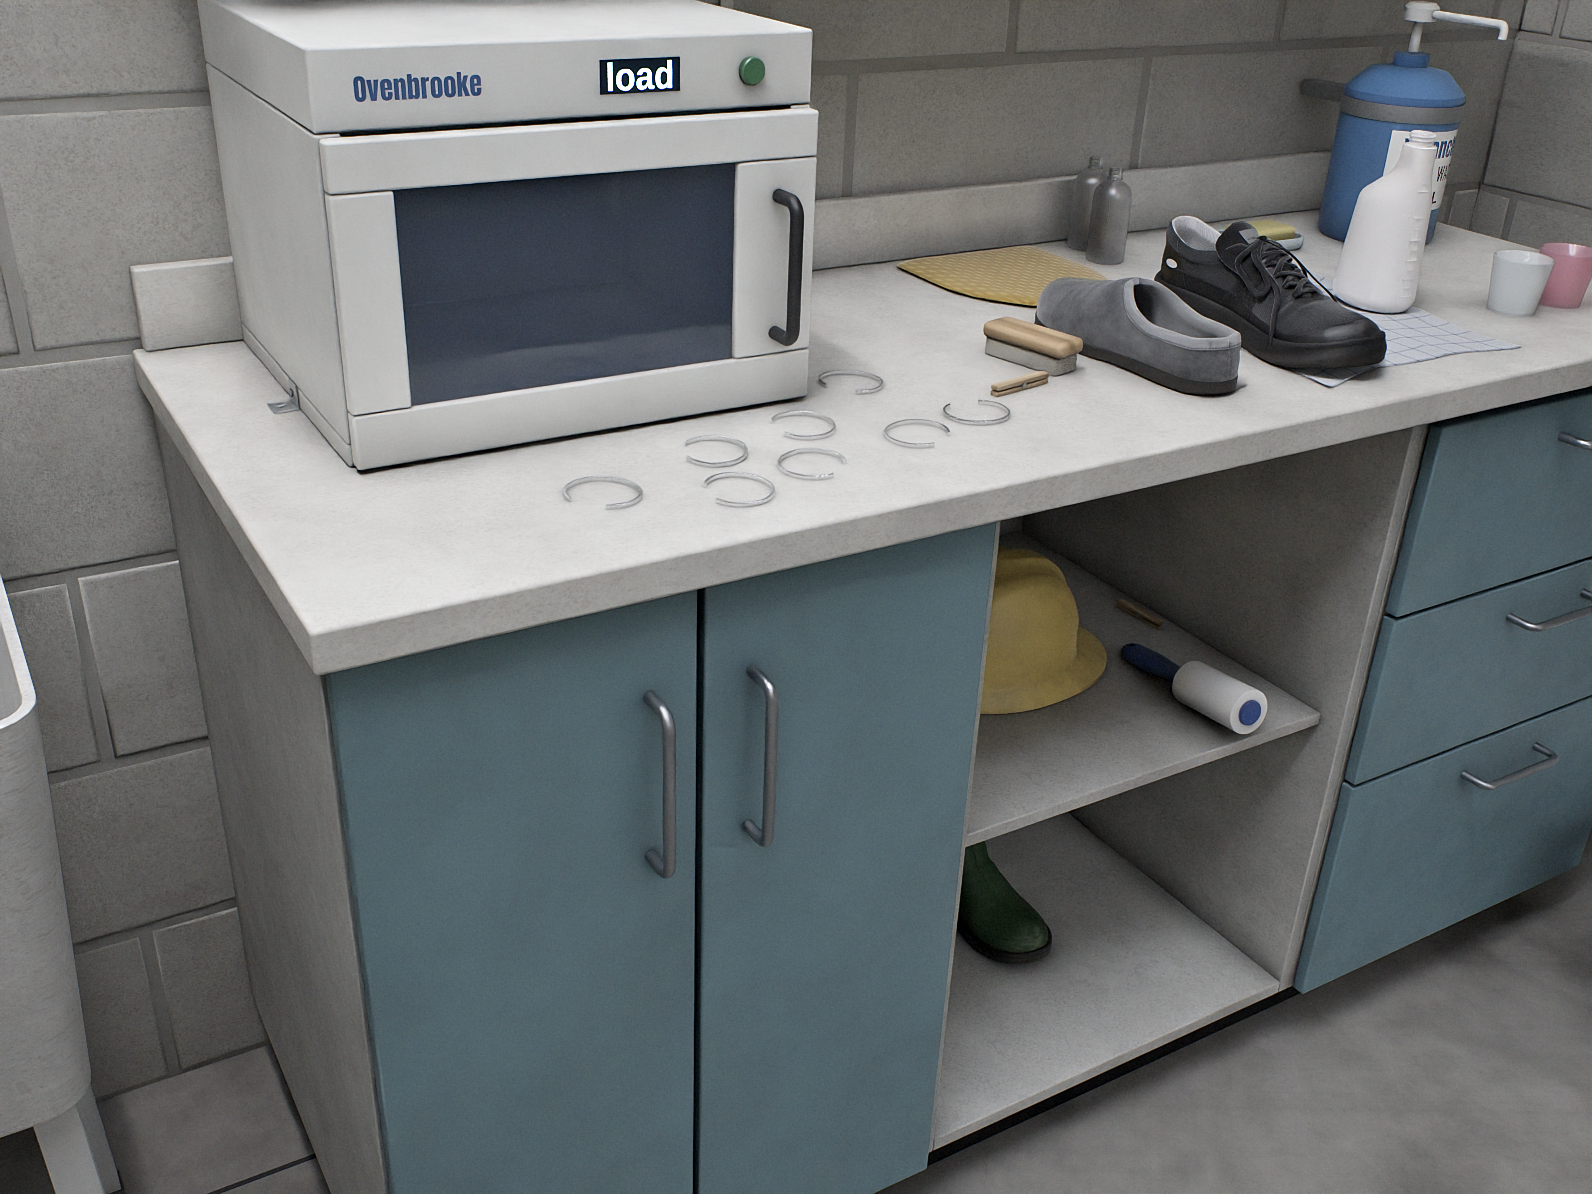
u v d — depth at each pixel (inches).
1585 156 87.96
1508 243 81.07
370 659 39.87
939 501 47.92
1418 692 68.71
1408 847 74.30
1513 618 69.63
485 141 45.14
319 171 43.76
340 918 46.10
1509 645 71.13
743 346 52.81
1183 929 78.27
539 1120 51.18
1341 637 67.02
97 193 54.72
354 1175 55.22
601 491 47.23
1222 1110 73.03
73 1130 44.47
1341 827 70.49
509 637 42.50
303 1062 60.99
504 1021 48.48
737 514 46.09
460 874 45.10
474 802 44.26
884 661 50.46
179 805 66.53
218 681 58.84
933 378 57.95
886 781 52.98
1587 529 70.35
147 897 67.60
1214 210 82.40
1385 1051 77.00
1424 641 67.16
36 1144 68.44
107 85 53.44
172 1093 71.42
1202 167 80.63
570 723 44.85
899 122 70.80
